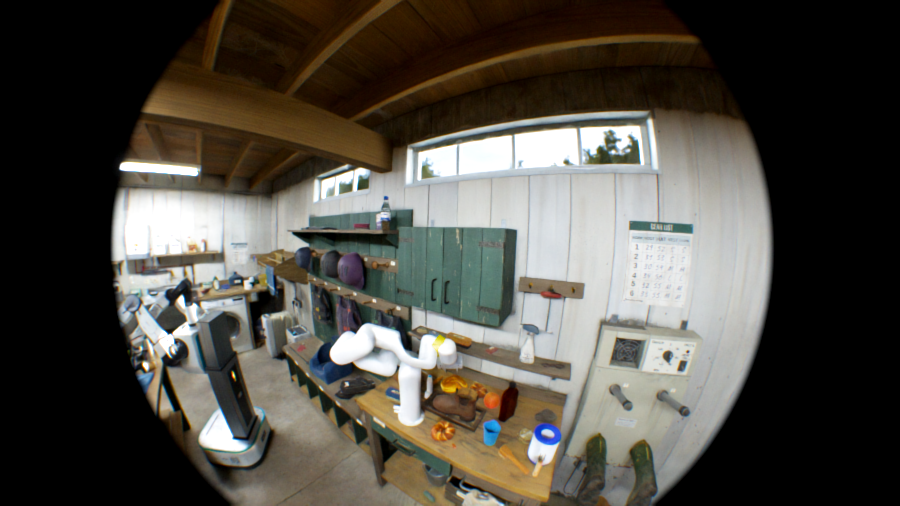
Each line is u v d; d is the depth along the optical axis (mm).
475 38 668
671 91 567
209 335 852
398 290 1156
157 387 558
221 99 542
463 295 947
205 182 2114
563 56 724
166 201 1661
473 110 1113
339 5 499
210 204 2220
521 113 973
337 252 1695
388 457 1218
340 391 1390
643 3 323
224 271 2439
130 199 1214
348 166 1818
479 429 796
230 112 589
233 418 878
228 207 2462
